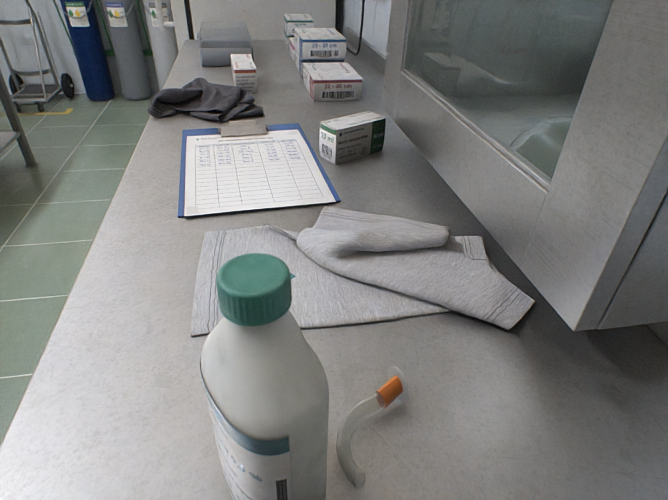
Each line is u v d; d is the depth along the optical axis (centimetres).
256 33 168.4
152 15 348.9
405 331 43.7
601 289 34.3
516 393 38.1
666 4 26.5
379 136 78.4
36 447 32.8
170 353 40.5
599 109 32.2
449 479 31.8
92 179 261.5
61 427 34.2
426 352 41.6
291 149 78.6
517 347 42.5
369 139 77.1
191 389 37.4
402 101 72.9
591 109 32.9
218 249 53.2
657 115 27.7
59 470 31.5
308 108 99.5
